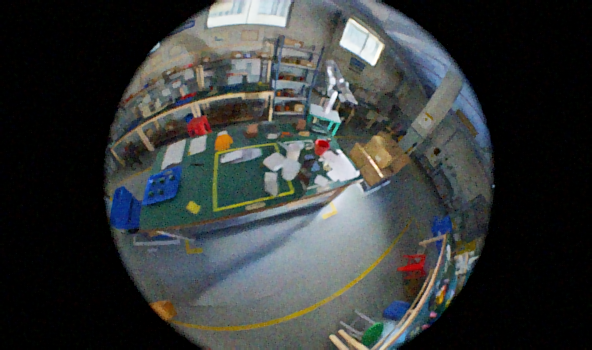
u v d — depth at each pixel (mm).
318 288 918
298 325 616
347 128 3008
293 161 676
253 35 959
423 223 1755
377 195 1842
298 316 691
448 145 2091
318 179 762
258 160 747
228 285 742
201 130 1348
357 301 836
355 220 1479
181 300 388
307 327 607
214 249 908
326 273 1031
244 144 800
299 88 2349
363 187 1799
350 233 1358
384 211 1680
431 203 2324
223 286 717
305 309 753
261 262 979
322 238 1261
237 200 571
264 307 698
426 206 2141
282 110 2466
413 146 1581
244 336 395
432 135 2703
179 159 586
